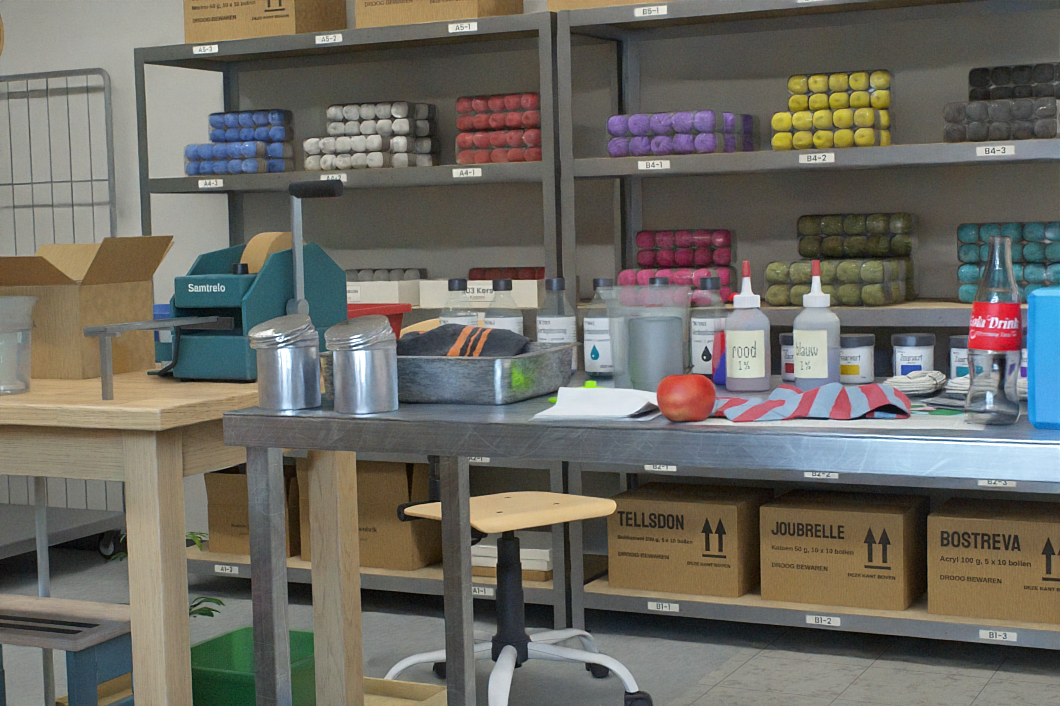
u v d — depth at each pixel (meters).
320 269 2.756
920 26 4.520
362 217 5.360
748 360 2.262
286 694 2.255
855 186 4.634
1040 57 4.387
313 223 5.445
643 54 4.885
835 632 4.531
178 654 2.392
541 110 4.512
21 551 5.315
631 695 3.791
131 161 5.760
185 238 5.682
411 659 3.857
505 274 4.854
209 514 5.259
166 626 2.367
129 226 5.786
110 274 2.788
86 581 5.450
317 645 2.805
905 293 4.413
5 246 6.047
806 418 1.963
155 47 5.077
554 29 4.501
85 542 5.981
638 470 4.470
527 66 5.056
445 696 3.402
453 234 5.215
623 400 2.095
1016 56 4.414
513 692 4.038
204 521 5.740
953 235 4.524
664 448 1.921
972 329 1.851
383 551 4.945
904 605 4.257
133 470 2.363
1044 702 3.841
